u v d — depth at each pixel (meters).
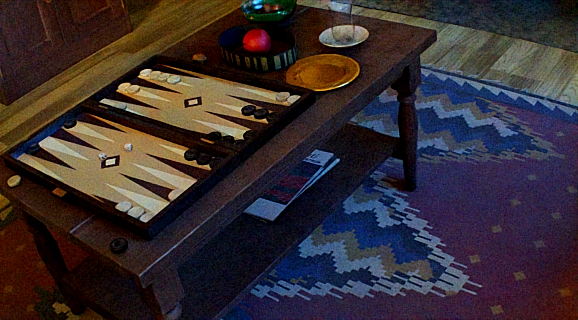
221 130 1.231
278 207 1.493
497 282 1.407
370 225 1.629
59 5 2.566
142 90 1.416
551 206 1.574
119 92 1.427
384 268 1.501
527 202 1.603
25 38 2.488
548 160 1.724
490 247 1.497
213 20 2.865
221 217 1.064
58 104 2.444
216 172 1.099
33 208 1.132
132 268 0.968
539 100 1.972
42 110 2.427
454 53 2.306
